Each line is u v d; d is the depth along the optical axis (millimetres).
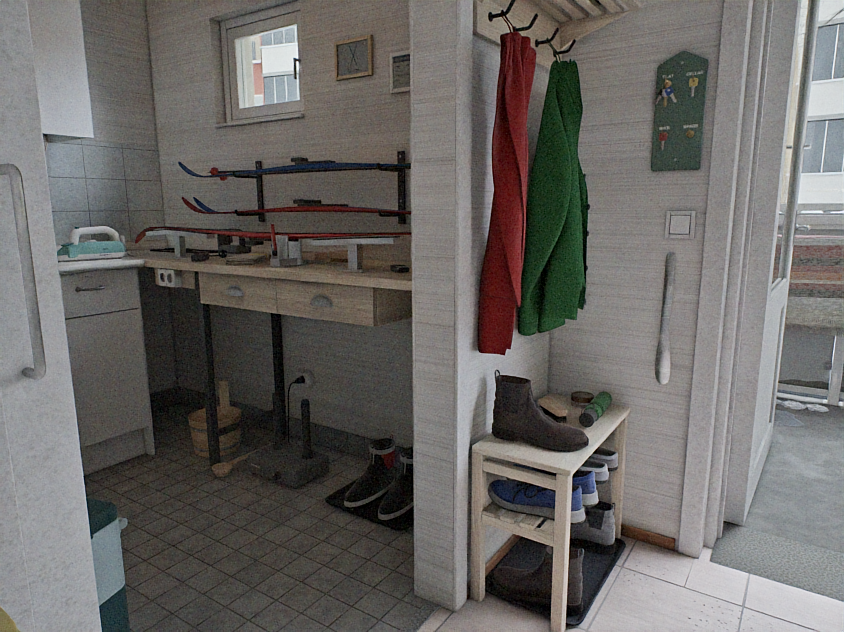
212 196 2956
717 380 1823
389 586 1747
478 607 1655
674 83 1699
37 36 2316
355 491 2197
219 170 2895
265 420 2984
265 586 1750
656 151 1754
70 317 2305
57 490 756
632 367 1910
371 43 2269
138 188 3076
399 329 2422
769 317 2035
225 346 3086
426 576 1672
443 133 1420
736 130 1635
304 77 2497
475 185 1508
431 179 1459
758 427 2263
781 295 2359
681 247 1772
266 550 1934
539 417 1599
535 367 1971
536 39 1683
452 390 1522
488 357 1668
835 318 3076
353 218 2467
